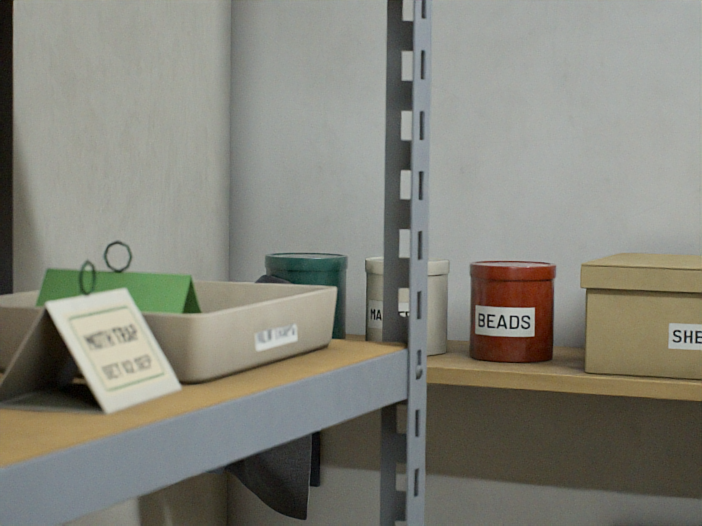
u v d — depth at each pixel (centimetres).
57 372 122.9
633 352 180.1
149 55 200.7
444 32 208.9
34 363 118.0
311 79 215.6
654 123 200.3
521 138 206.2
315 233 216.5
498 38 206.5
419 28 149.4
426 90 151.5
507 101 206.6
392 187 154.1
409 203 153.6
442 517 212.5
